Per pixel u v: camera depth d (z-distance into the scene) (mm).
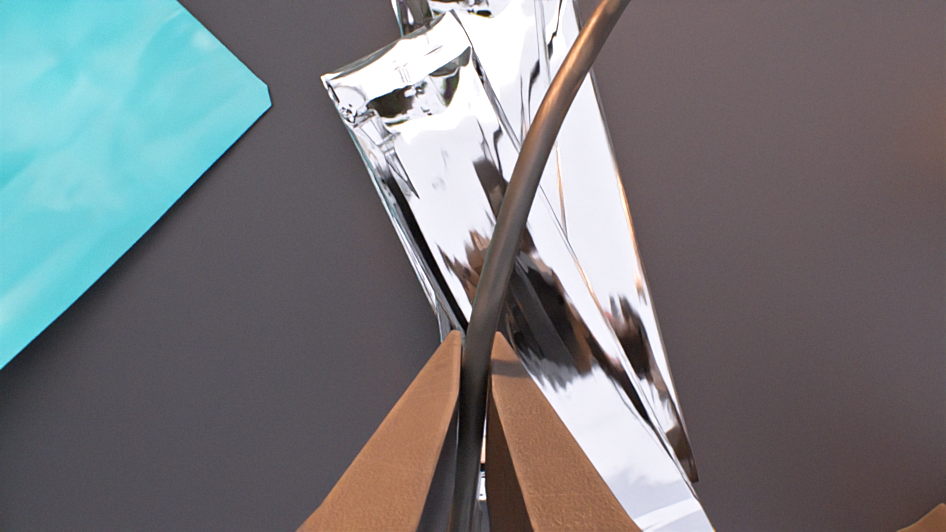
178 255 193
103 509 201
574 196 178
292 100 188
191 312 195
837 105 187
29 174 178
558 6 175
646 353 184
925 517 198
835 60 186
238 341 196
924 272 192
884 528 200
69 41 178
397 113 169
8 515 202
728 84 187
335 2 186
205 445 199
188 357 196
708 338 194
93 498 201
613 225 180
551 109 87
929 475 198
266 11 186
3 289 177
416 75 169
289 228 192
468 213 170
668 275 192
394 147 169
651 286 193
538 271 171
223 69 184
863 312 193
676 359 195
